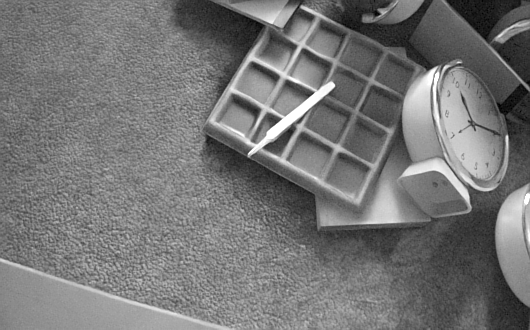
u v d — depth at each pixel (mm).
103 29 600
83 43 592
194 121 575
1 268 289
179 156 561
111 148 556
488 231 570
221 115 559
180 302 515
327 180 539
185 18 614
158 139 565
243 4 588
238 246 538
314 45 589
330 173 541
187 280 522
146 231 533
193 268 526
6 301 283
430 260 553
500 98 576
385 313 531
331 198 533
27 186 534
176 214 542
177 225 538
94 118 565
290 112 563
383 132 553
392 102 568
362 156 548
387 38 634
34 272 290
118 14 608
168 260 526
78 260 517
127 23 605
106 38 596
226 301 519
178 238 534
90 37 595
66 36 592
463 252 559
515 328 538
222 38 611
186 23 612
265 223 548
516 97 559
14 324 280
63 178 541
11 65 574
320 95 561
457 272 552
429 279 546
